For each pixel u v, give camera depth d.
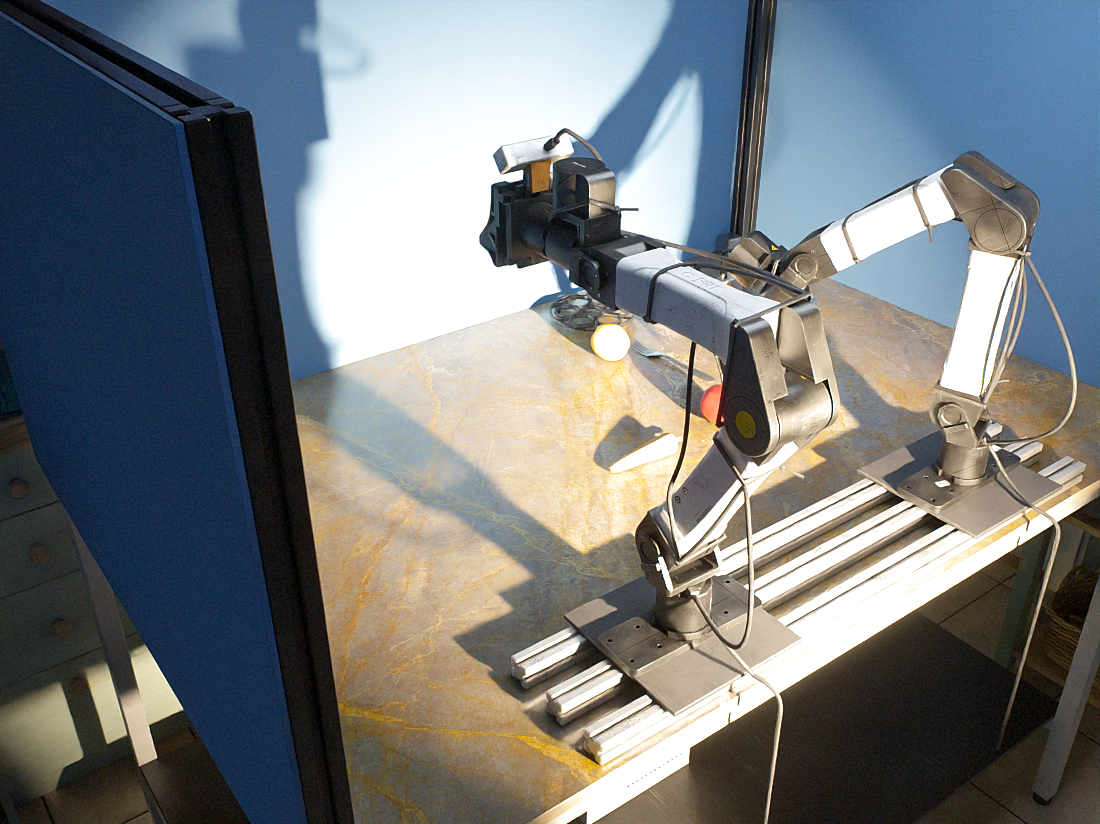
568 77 1.938
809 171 2.175
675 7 2.017
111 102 0.674
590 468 1.612
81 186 0.816
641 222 2.190
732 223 2.343
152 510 0.985
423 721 1.179
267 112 1.636
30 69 0.836
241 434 0.691
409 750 1.144
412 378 1.861
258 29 1.578
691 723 1.173
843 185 2.116
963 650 2.182
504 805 1.081
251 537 0.728
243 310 0.666
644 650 1.206
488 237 1.314
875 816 1.835
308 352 1.851
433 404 1.782
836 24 2.015
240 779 1.036
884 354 1.924
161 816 1.886
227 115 0.604
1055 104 1.722
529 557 1.427
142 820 2.117
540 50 1.880
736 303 0.998
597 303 2.123
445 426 1.721
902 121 1.962
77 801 2.159
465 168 1.887
